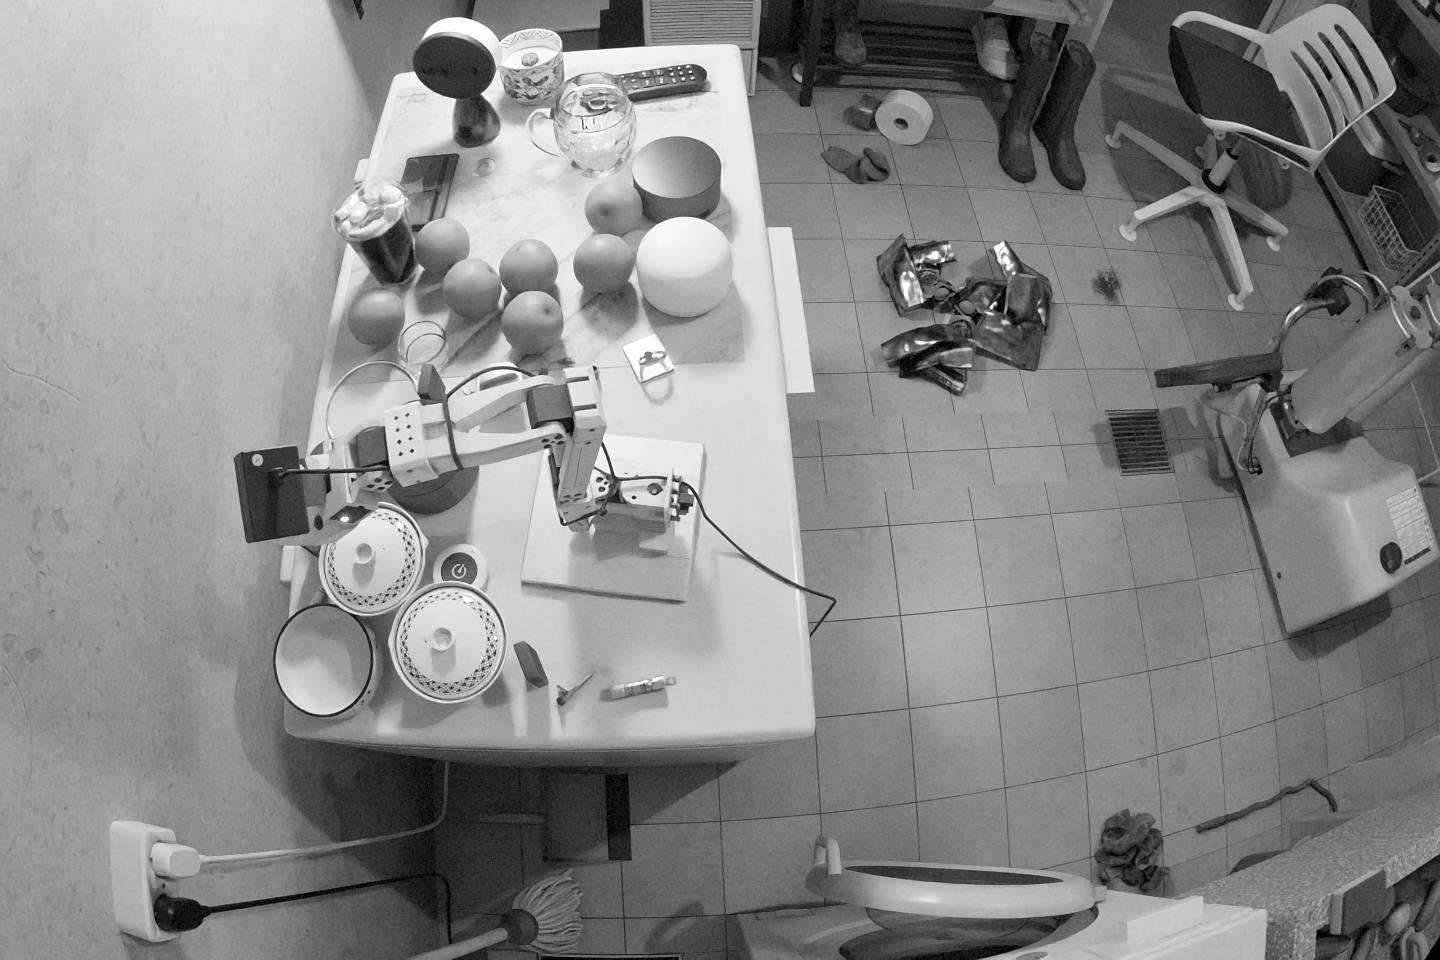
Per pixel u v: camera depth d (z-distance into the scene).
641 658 0.769
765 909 1.393
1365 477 1.406
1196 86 1.598
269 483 0.518
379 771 1.222
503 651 0.723
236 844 0.734
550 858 1.434
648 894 1.408
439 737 0.737
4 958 0.316
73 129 0.504
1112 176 2.143
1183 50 1.664
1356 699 1.478
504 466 0.850
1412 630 1.535
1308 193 2.186
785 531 0.819
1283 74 1.650
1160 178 2.153
